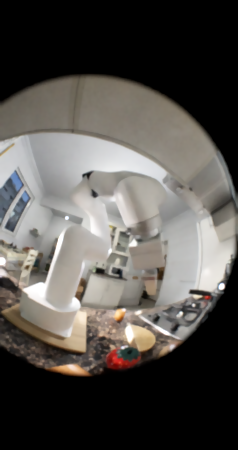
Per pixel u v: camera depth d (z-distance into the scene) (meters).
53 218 4.342
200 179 0.209
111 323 0.205
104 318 0.239
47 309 0.131
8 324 0.064
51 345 0.065
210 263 0.340
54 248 3.913
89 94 0.078
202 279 0.371
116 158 1.203
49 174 1.933
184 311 0.132
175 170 0.214
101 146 1.083
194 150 0.092
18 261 2.299
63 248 0.204
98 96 0.083
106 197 0.232
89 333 0.141
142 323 0.185
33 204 2.458
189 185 0.294
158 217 0.139
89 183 0.309
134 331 0.123
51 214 4.159
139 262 0.152
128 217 0.161
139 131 0.163
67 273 0.184
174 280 1.251
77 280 0.196
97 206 0.381
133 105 0.085
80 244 0.210
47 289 0.173
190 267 0.978
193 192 0.307
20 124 0.165
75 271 0.193
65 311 0.141
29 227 2.613
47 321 0.119
